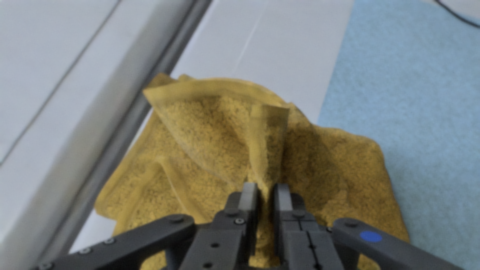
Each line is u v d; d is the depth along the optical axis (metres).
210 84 0.126
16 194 0.162
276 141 0.117
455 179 0.197
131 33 0.204
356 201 0.164
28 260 0.165
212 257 0.066
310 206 0.158
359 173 0.168
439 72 0.225
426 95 0.216
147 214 0.159
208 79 0.125
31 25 0.196
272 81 0.211
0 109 0.175
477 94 0.222
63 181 0.173
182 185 0.154
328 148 0.180
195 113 0.133
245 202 0.112
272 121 0.112
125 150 0.219
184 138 0.141
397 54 0.226
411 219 0.184
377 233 0.092
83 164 0.182
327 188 0.157
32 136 0.173
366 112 0.206
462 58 0.232
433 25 0.240
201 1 0.260
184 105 0.132
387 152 0.198
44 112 0.179
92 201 0.201
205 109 0.132
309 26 0.231
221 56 0.214
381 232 0.093
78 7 0.204
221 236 0.075
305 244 0.073
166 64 0.237
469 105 0.218
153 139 0.178
